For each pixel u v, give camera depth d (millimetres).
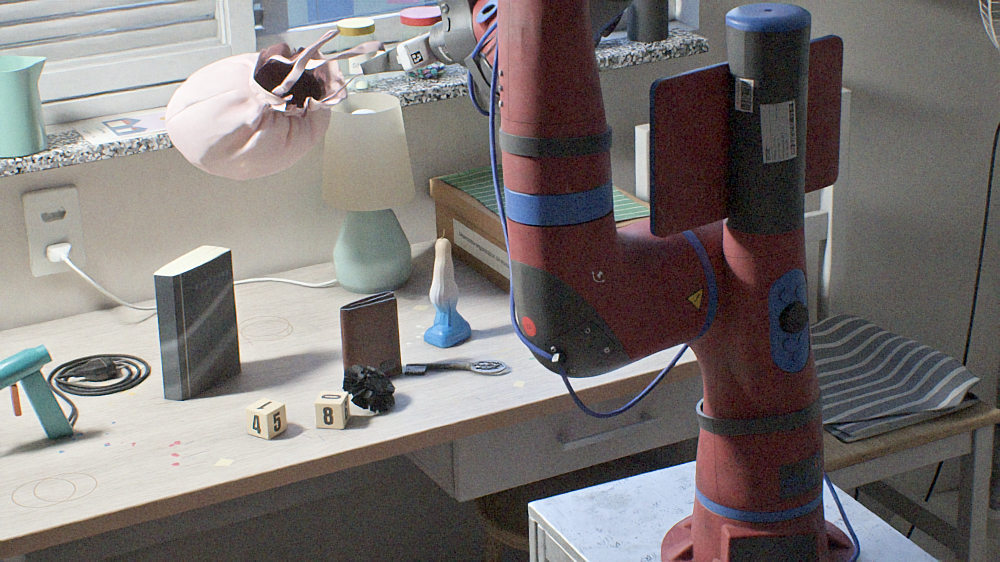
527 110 1845
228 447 2384
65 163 2660
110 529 2249
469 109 3002
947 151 3499
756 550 2034
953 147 3503
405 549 3215
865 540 2151
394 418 2445
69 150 2658
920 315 3599
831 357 3191
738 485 2023
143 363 2620
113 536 2870
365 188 2756
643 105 3154
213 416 2467
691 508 2229
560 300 1897
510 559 3327
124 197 2780
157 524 2898
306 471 2350
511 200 1893
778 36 1862
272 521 3074
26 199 2702
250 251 2902
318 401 2413
